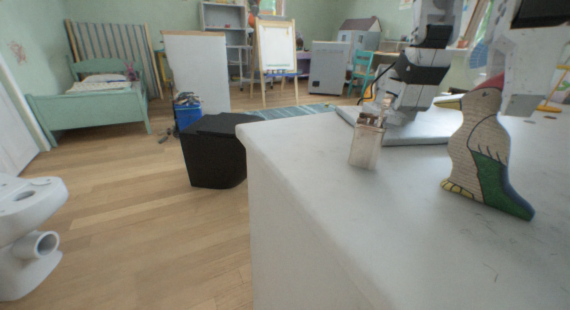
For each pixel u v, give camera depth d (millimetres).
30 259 878
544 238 175
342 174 247
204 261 1029
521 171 266
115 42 3095
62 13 2898
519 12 157
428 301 130
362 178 241
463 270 149
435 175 251
